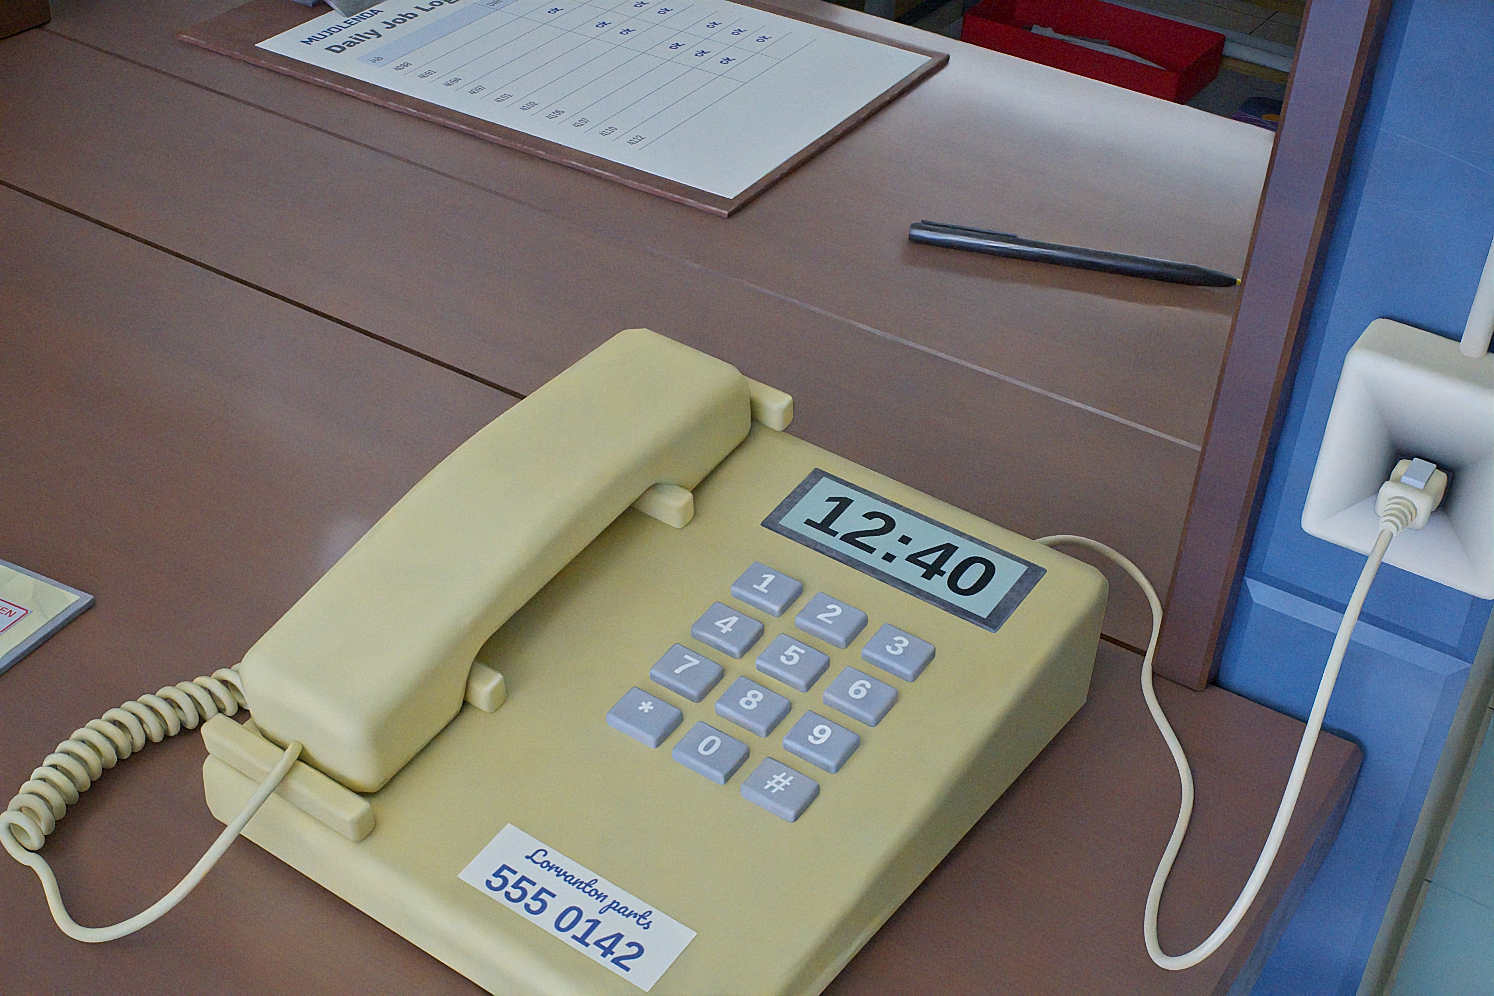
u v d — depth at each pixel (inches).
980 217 34.64
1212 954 20.90
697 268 32.56
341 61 37.98
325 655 20.24
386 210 33.42
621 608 22.30
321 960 20.05
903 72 39.29
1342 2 19.51
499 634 22.08
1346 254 21.21
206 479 26.74
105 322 29.88
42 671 23.36
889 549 22.76
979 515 27.22
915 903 21.22
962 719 20.94
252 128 35.67
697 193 34.39
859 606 22.18
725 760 20.46
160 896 20.61
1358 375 20.61
